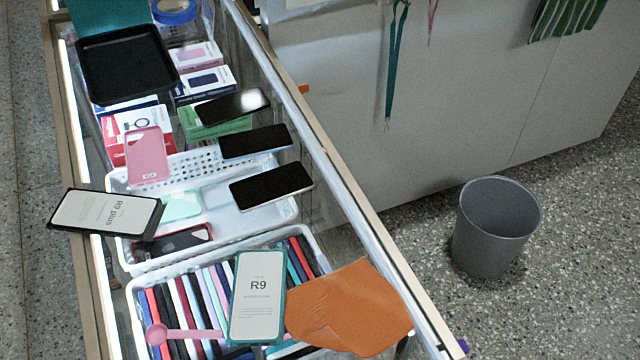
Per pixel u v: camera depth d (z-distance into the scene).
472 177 2.236
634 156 2.362
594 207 2.162
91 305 0.795
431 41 1.569
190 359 0.871
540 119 2.126
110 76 1.167
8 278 1.904
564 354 1.741
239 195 0.935
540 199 2.186
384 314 0.789
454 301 1.866
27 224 2.066
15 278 1.905
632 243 2.043
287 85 1.154
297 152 1.679
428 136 1.902
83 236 0.891
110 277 1.912
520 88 1.920
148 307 0.906
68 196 0.920
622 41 1.969
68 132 1.061
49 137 2.394
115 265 1.947
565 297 1.882
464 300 1.869
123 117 1.241
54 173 2.248
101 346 0.762
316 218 1.985
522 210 1.878
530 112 2.060
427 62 1.626
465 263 1.903
